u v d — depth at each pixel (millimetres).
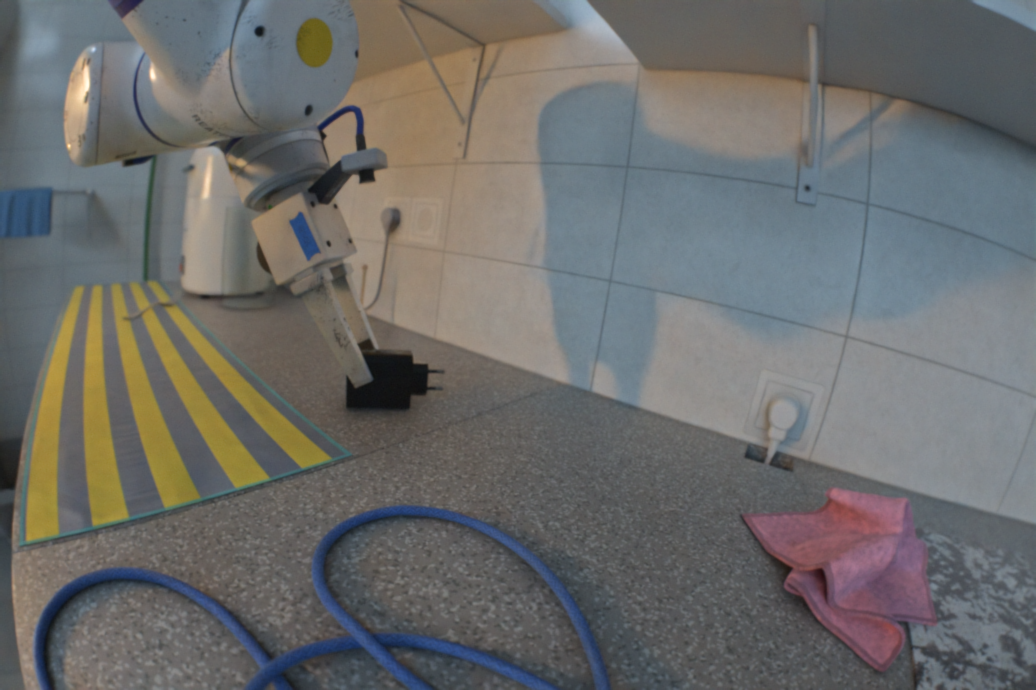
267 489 250
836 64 297
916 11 156
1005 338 252
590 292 558
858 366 372
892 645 136
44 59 562
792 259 407
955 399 298
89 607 100
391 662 140
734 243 444
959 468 292
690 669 156
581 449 397
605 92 509
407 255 755
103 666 77
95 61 138
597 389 566
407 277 760
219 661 116
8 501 557
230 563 176
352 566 204
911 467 333
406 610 182
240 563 179
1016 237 229
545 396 529
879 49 234
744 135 417
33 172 715
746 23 294
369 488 282
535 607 198
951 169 274
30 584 82
